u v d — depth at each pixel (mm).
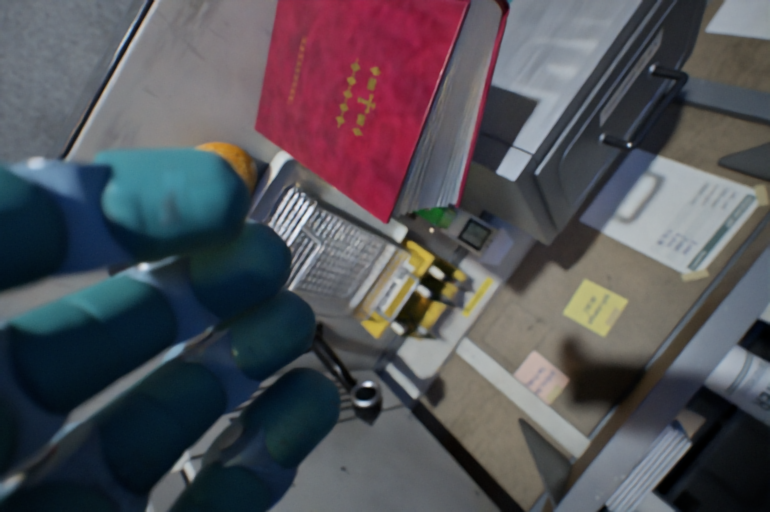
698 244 694
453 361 882
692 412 691
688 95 750
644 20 319
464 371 862
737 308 427
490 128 348
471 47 223
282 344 78
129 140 308
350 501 453
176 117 322
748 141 697
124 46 275
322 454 497
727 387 483
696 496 4428
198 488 64
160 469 58
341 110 277
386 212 253
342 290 625
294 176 436
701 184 716
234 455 68
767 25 727
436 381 891
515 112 339
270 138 352
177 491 344
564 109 316
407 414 746
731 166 683
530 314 819
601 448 535
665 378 444
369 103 256
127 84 287
